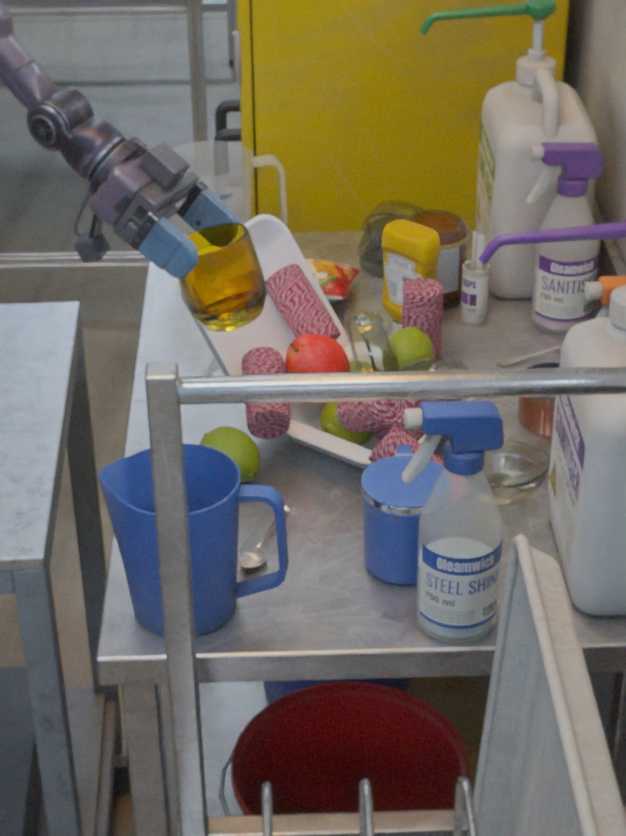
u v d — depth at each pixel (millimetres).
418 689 2385
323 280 1990
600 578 1471
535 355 1911
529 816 1254
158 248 1441
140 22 5664
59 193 4415
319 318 1802
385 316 2009
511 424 1791
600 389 1206
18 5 3281
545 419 1757
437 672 1479
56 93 1477
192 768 1405
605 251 1997
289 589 1542
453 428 1369
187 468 1503
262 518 1642
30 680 1667
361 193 2269
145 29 5599
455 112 2207
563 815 1130
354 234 2212
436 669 1477
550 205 1965
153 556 1425
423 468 1396
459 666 1475
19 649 2775
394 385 1201
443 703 2359
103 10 3289
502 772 1310
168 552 1275
